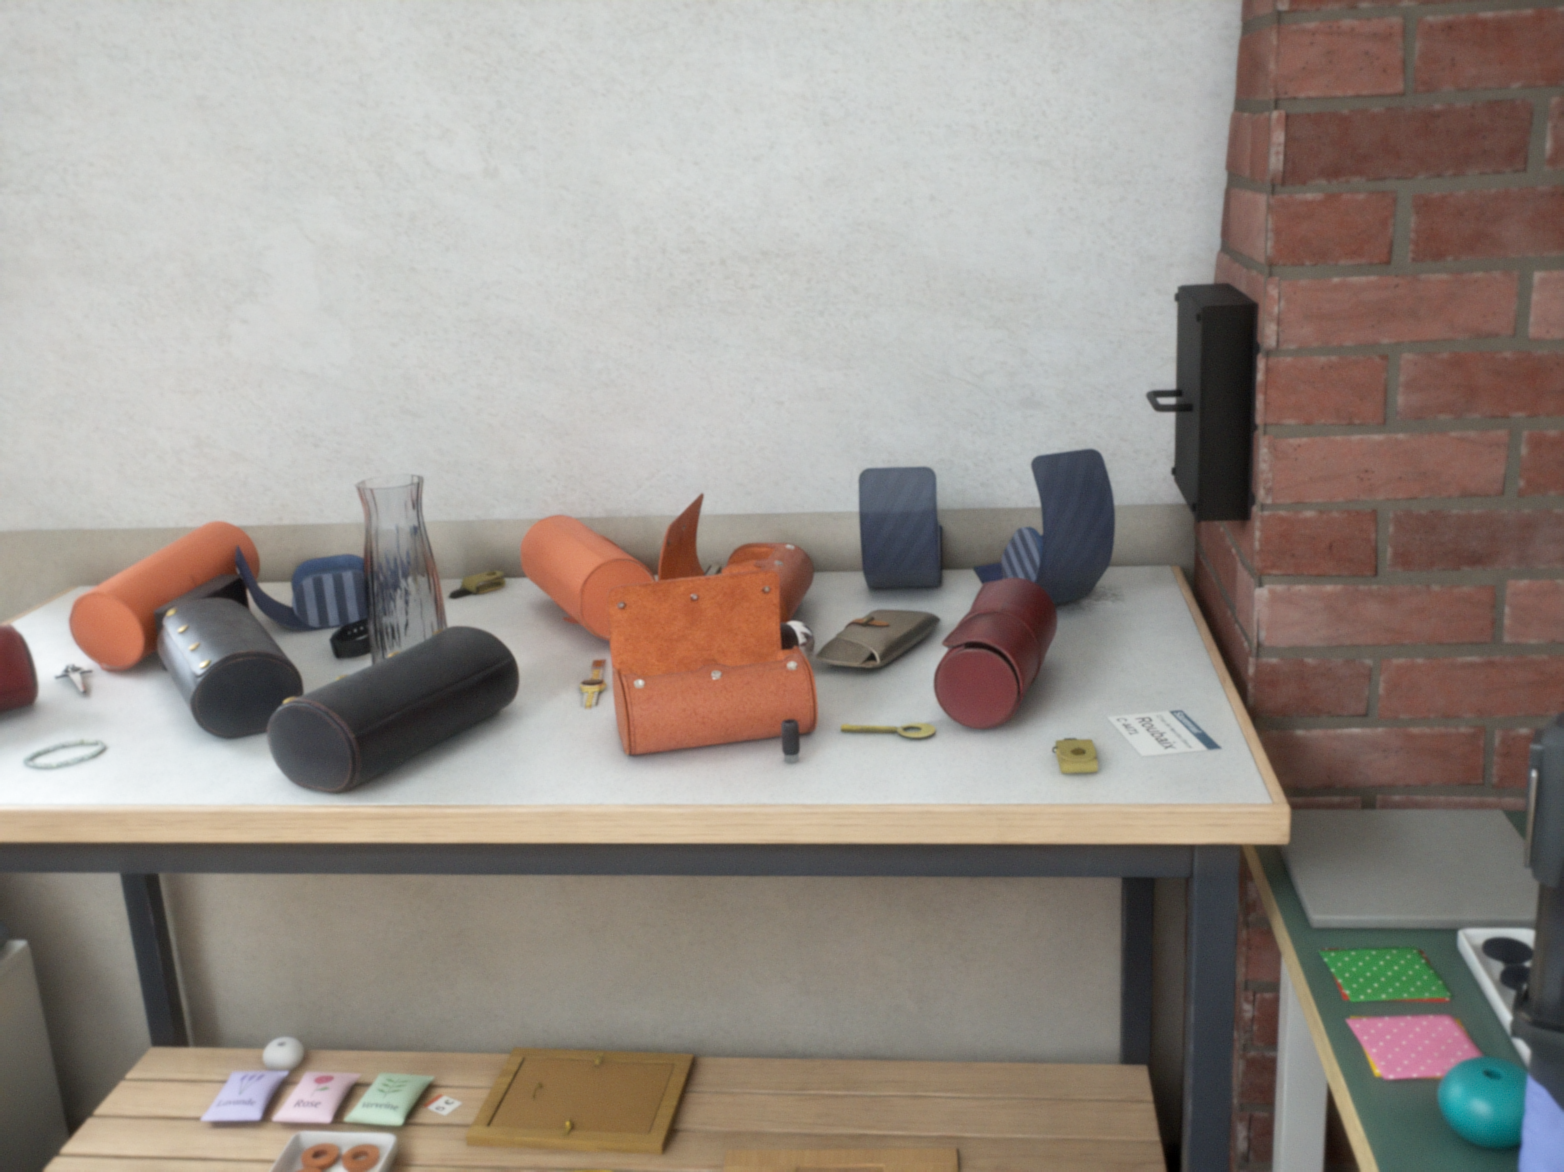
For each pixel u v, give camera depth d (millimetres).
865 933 2114
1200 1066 1354
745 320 1783
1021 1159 1852
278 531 2042
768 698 1406
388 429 1924
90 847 1422
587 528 1835
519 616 1844
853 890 2098
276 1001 2246
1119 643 1644
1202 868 1302
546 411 1888
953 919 2094
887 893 2093
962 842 1284
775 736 1434
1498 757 1503
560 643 1740
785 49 1573
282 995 2242
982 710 1418
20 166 1726
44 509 2054
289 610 1880
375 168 1694
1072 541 1674
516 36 1586
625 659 1509
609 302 1782
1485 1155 1019
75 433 1967
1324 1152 1645
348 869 1399
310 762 1368
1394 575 1468
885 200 1672
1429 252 1383
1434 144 1357
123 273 1807
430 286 1786
